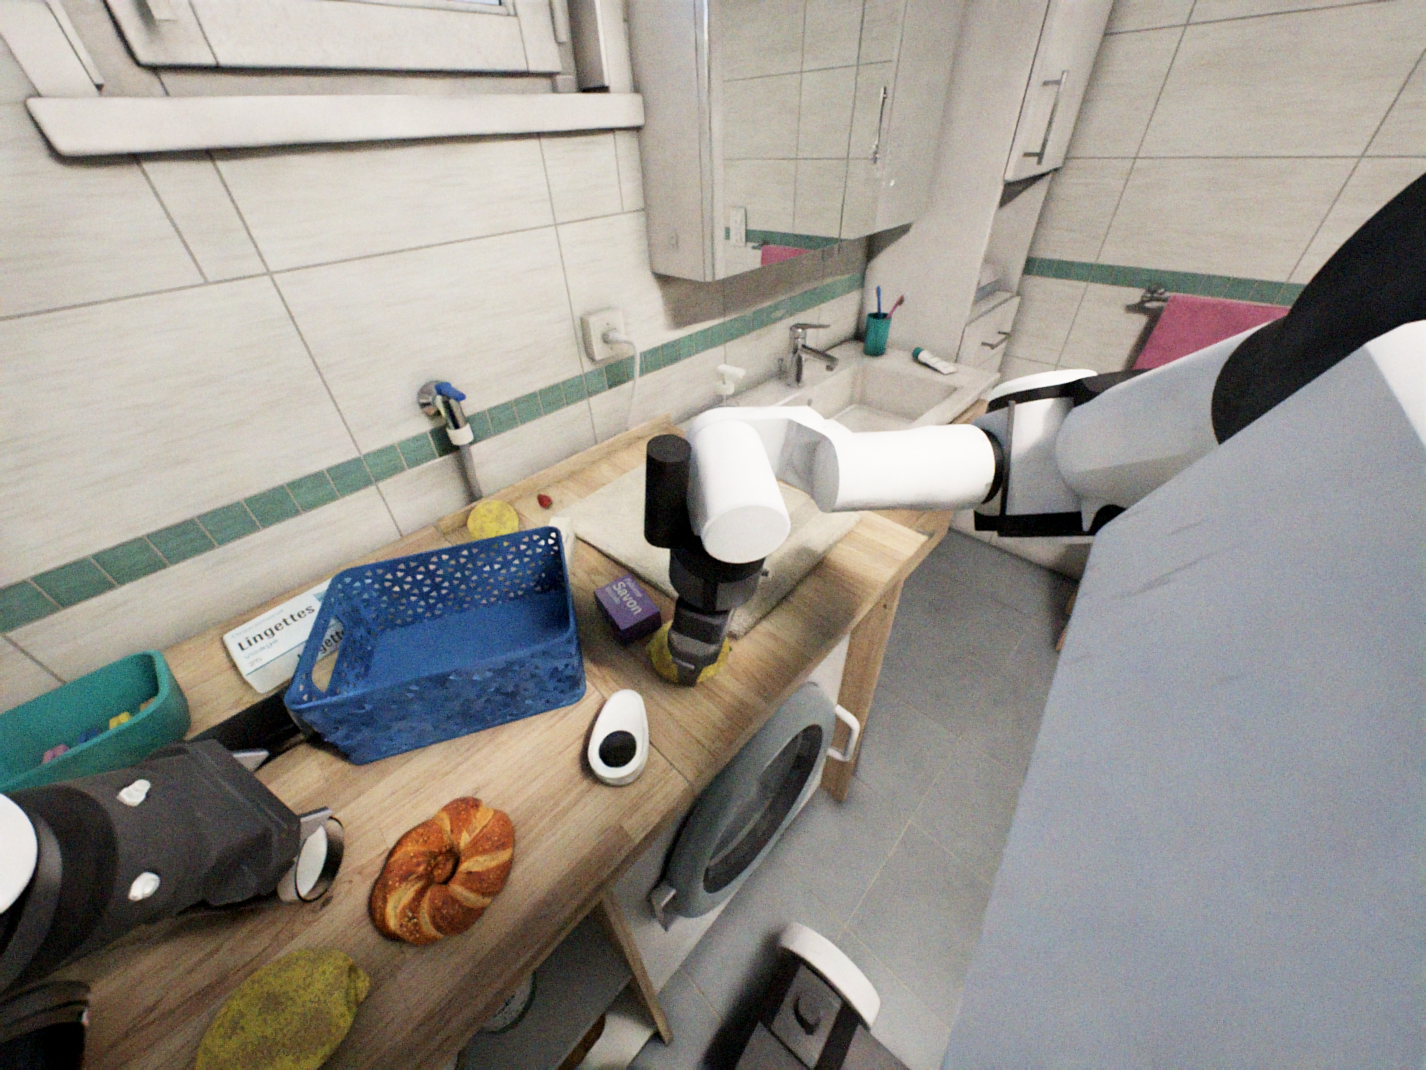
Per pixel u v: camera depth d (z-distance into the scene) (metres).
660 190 0.893
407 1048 0.373
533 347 0.892
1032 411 0.392
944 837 1.266
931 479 0.405
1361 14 1.026
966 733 1.474
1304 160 1.151
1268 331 0.225
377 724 0.515
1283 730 0.057
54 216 0.492
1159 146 1.293
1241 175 1.223
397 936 0.416
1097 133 1.360
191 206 0.551
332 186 0.625
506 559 0.681
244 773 0.369
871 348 1.507
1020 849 0.071
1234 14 1.129
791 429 0.429
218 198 0.563
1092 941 0.055
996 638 1.734
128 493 0.604
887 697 1.577
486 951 0.416
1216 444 0.240
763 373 1.392
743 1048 0.860
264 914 0.443
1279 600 0.070
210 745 0.371
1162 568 0.095
